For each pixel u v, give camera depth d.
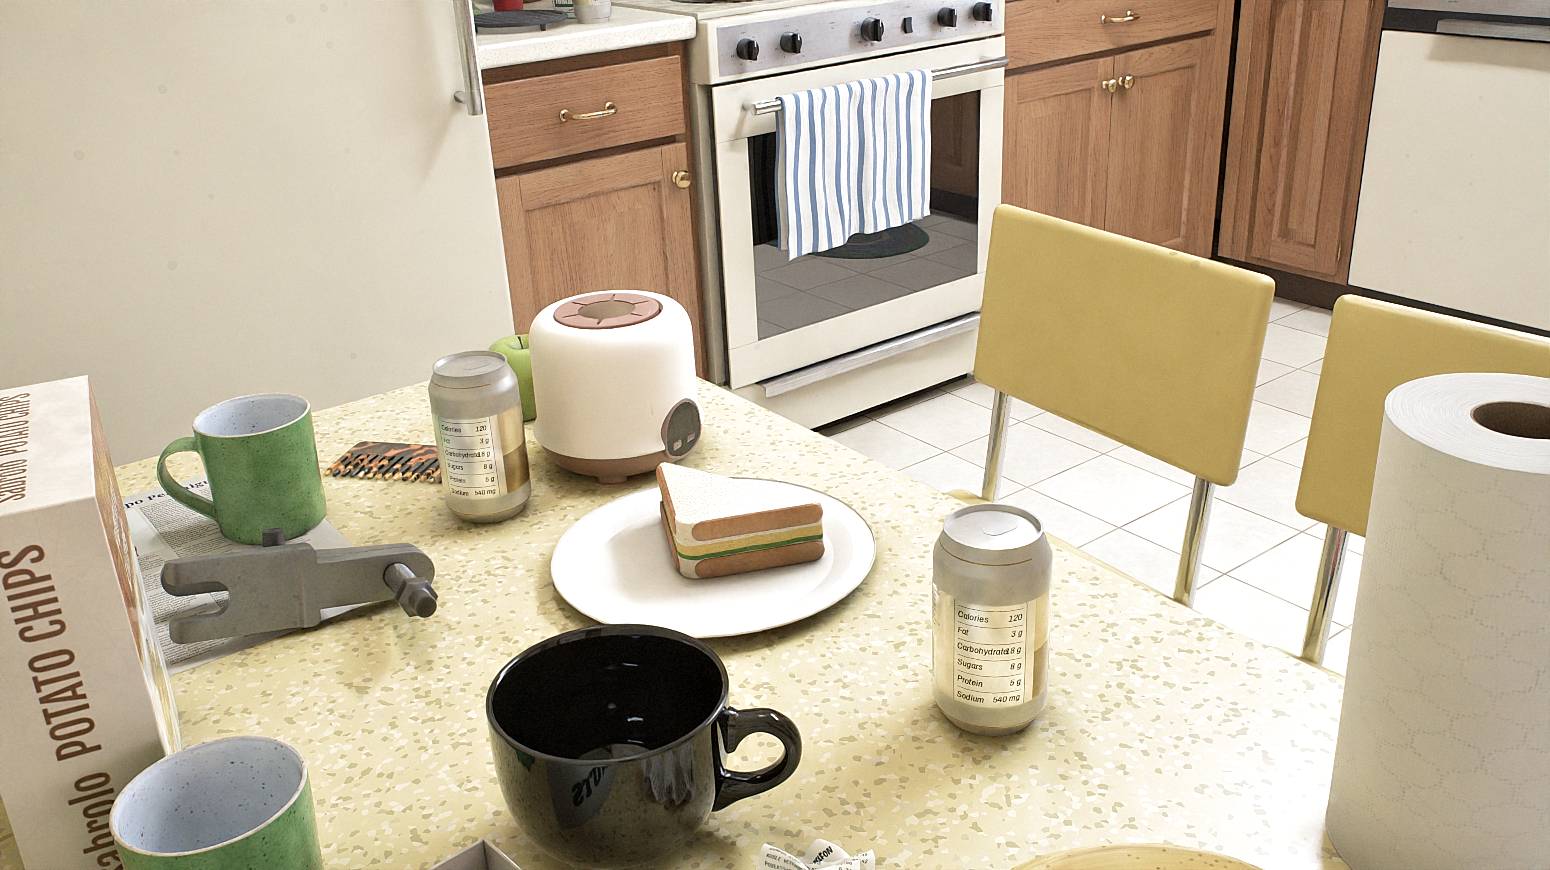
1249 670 0.831
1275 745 0.764
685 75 2.510
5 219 1.750
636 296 1.128
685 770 0.658
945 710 0.783
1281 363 3.254
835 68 2.634
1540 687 0.587
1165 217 3.492
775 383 2.752
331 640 0.906
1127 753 0.763
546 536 1.026
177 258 1.890
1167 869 0.633
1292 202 3.465
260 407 1.068
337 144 1.978
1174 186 3.477
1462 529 0.574
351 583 0.921
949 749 0.772
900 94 2.674
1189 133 3.457
